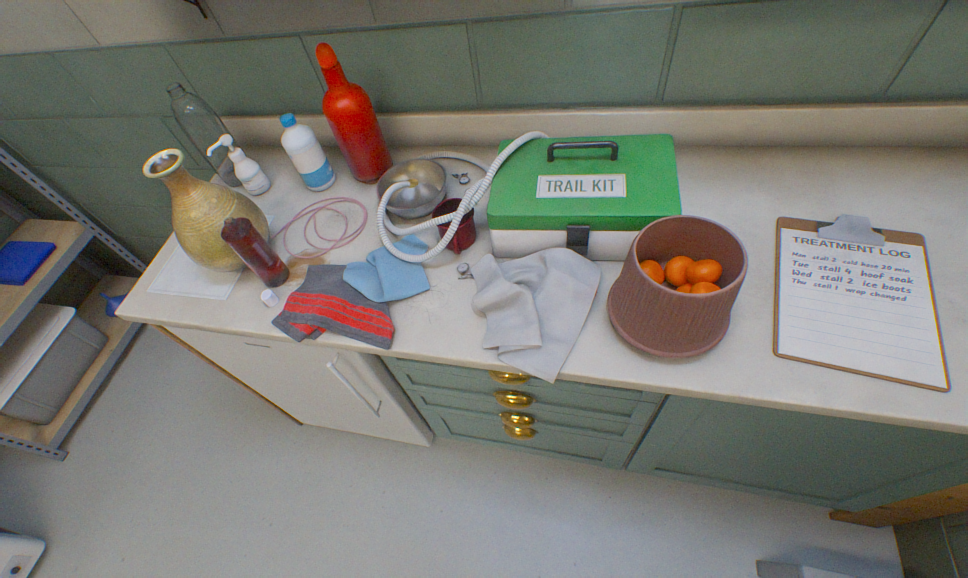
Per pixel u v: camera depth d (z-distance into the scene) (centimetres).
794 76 86.5
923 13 74.3
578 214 79.2
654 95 95.6
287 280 100.5
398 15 93.4
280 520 161.0
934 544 114.5
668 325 67.7
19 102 142.4
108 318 218.2
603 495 147.4
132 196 174.2
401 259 97.2
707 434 99.3
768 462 105.6
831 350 71.0
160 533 166.0
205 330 100.0
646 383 74.0
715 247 70.9
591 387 89.8
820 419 81.4
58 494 182.0
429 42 96.8
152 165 85.5
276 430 180.8
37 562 168.0
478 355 82.0
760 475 114.8
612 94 97.5
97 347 204.6
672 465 124.0
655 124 99.0
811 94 88.6
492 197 85.3
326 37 101.0
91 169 164.8
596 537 141.2
